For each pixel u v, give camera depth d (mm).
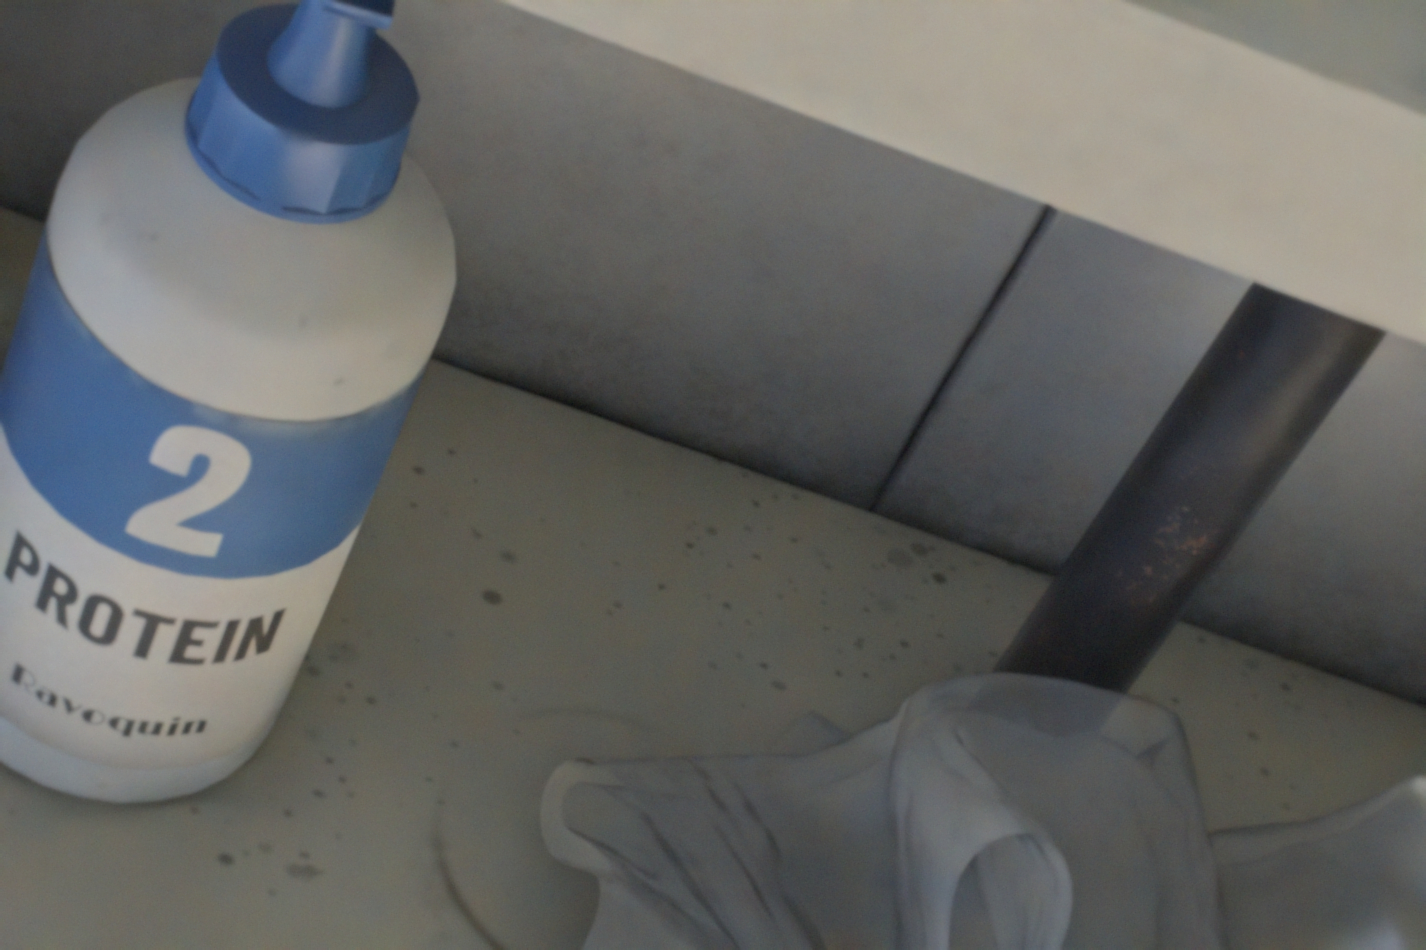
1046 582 597
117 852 483
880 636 572
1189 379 506
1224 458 500
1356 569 596
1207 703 590
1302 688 602
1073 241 550
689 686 547
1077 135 206
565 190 556
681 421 591
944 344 570
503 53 537
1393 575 596
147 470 433
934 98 205
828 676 561
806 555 579
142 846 486
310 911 489
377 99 418
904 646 572
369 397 432
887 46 203
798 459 594
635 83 538
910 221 551
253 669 472
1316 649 612
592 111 543
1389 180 206
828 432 588
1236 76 201
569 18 205
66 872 478
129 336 420
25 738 478
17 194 572
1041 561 605
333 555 463
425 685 527
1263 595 604
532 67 538
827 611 571
